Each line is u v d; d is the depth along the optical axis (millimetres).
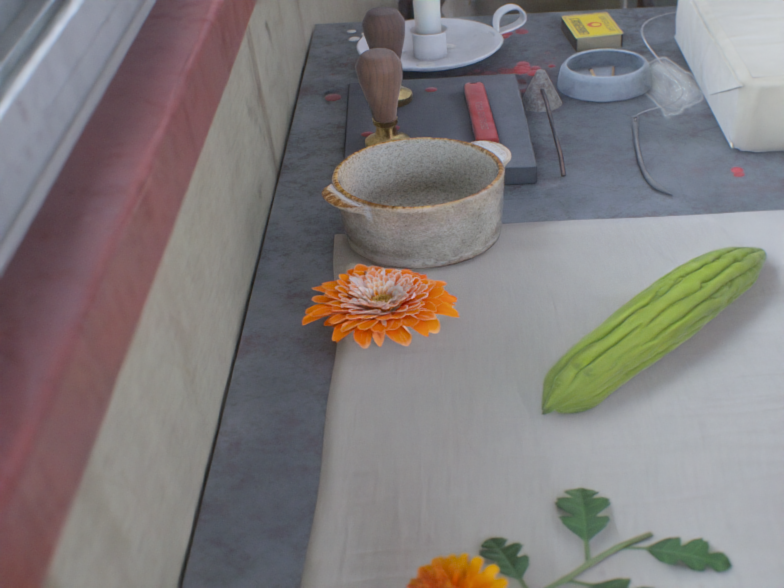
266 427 592
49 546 278
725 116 804
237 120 694
